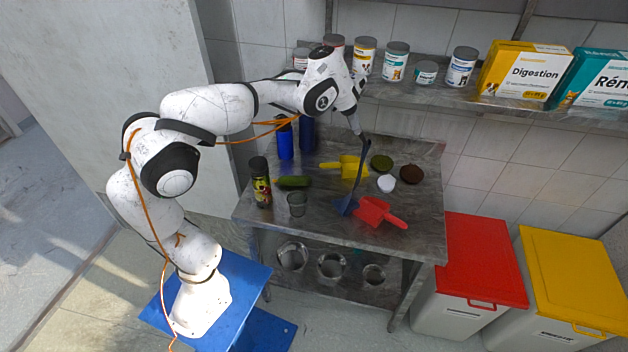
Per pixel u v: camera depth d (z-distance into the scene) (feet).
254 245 4.416
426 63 3.264
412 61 3.685
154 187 1.869
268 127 5.035
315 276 5.635
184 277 2.940
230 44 4.152
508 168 4.518
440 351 5.382
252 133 5.212
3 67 4.231
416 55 3.643
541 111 2.975
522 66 2.894
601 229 4.923
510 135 4.140
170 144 1.910
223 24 3.977
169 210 2.320
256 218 3.810
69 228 7.073
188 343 3.233
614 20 3.043
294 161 4.537
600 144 3.940
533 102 3.083
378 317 5.771
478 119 4.086
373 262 5.844
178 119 1.907
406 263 6.553
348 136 4.722
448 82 3.258
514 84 3.025
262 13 3.764
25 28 3.673
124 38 3.451
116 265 6.446
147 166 1.850
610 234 4.745
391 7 3.393
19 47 3.907
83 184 8.026
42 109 4.680
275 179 4.199
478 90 3.200
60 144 5.232
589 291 4.085
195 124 1.962
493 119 4.037
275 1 3.630
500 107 3.037
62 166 8.482
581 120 2.943
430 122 4.282
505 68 2.936
